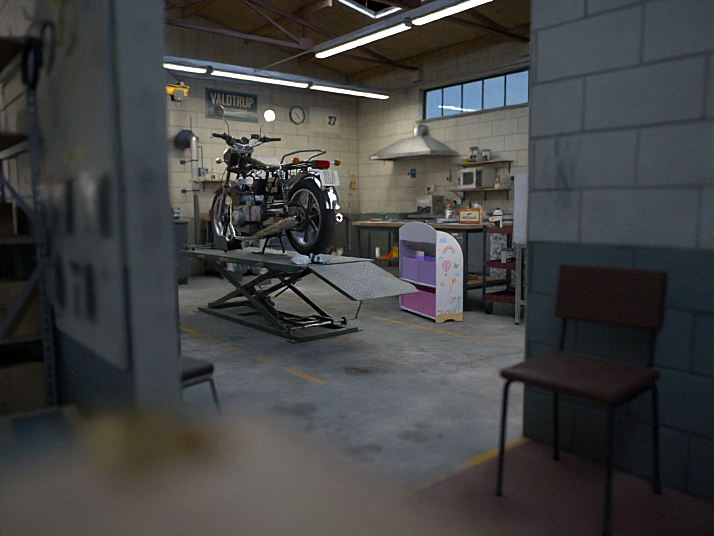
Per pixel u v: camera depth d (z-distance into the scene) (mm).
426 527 279
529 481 2258
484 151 8354
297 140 9931
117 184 1645
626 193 2245
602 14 2268
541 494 2157
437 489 2203
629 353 2283
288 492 315
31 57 2255
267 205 5327
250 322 5175
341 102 10458
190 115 8708
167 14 8378
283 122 9730
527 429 2679
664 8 2089
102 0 1587
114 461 351
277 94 9617
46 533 278
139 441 380
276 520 287
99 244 1779
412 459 2463
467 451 2537
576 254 2426
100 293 1810
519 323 5206
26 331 2378
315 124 10136
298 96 9878
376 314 5703
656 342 2200
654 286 2076
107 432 407
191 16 8603
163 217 1670
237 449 366
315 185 4685
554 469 2357
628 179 2236
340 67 10093
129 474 334
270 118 5723
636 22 2169
